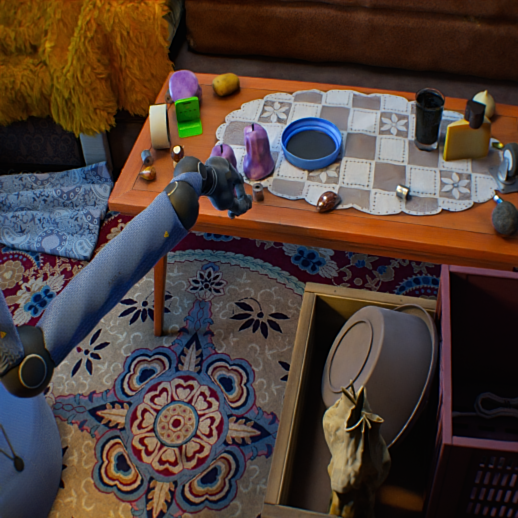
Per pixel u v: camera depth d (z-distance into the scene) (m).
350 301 1.215
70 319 1.305
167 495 1.887
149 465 1.951
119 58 2.406
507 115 2.042
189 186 1.446
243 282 2.387
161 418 2.052
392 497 1.101
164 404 2.084
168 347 2.225
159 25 2.335
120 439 2.012
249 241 2.515
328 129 2.014
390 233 1.743
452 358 1.198
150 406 2.082
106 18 2.344
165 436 2.011
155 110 1.967
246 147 1.871
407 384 1.025
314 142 1.991
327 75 2.478
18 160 2.834
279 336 2.226
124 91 2.491
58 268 2.490
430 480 1.017
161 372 2.162
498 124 2.016
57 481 1.902
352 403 0.902
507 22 2.241
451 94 2.365
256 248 2.490
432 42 2.330
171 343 2.235
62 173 2.803
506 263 1.709
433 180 1.861
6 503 1.710
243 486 1.892
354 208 1.813
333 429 0.929
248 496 1.871
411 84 2.412
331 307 1.234
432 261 1.824
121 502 1.879
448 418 0.910
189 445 1.987
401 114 2.072
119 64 2.411
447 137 1.866
